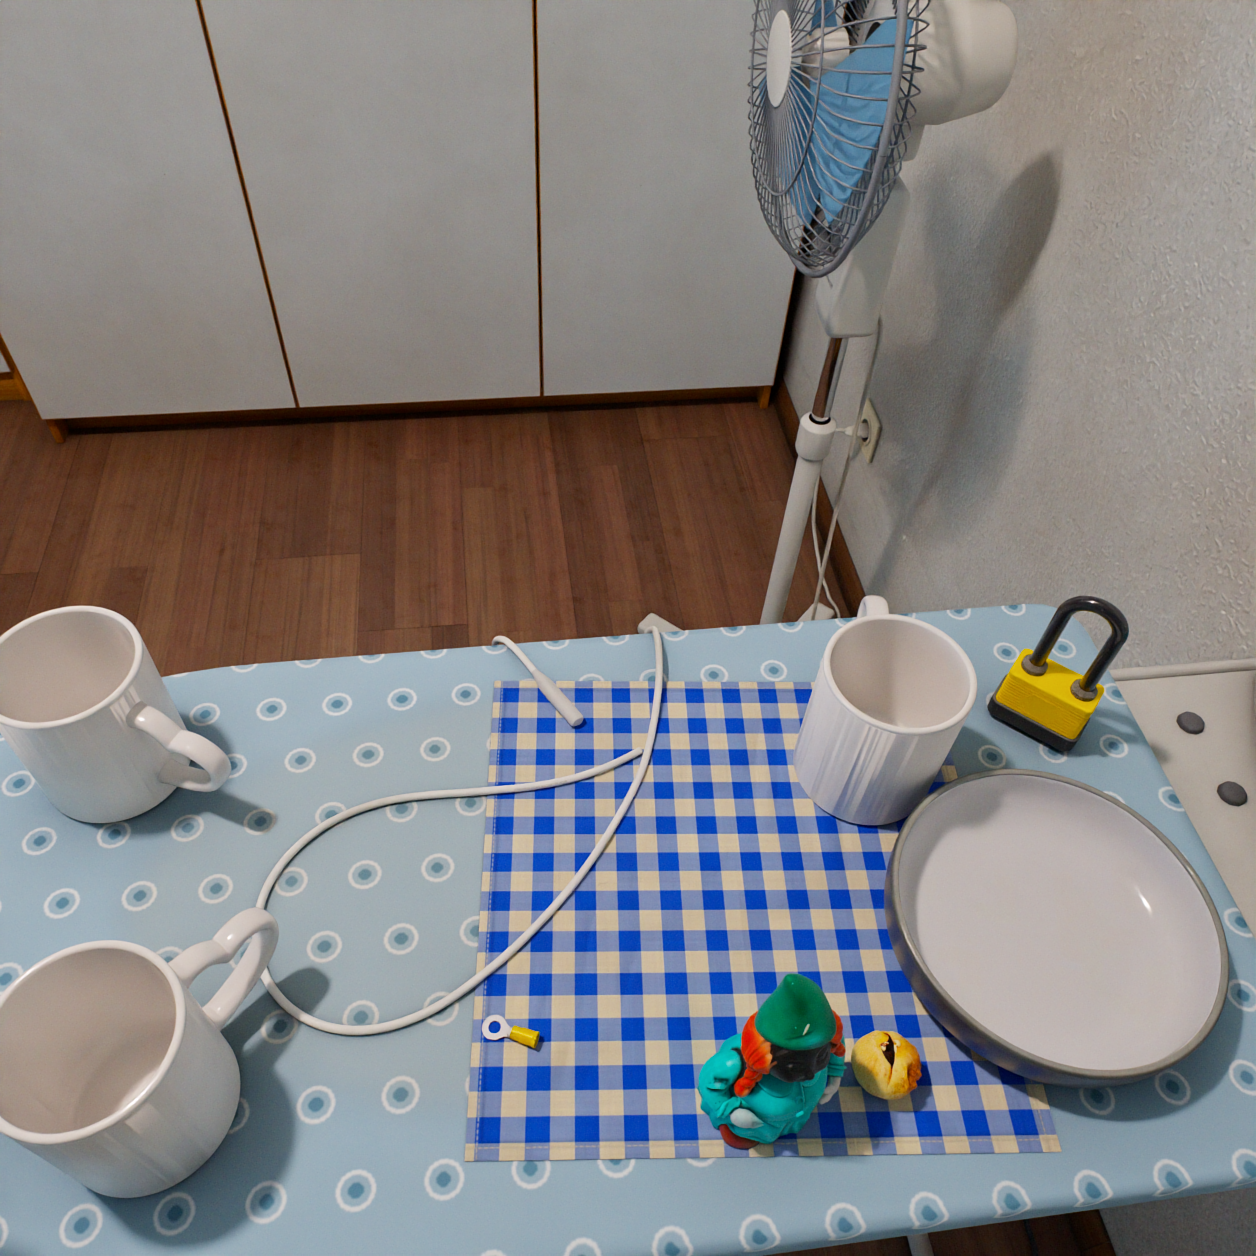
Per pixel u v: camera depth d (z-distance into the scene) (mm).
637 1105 501
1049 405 1199
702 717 650
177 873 570
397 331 1988
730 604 1896
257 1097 498
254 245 1821
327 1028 516
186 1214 465
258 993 530
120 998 483
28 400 2194
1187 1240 1057
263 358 1997
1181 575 991
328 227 1812
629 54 1654
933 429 1514
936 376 1491
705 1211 474
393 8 1561
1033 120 1189
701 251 1938
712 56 1672
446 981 537
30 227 1747
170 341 1945
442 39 1603
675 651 685
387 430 2176
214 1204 468
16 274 1807
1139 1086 517
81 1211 464
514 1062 512
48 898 558
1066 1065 478
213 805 598
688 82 1698
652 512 2046
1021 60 1205
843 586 1915
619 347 2079
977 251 1343
